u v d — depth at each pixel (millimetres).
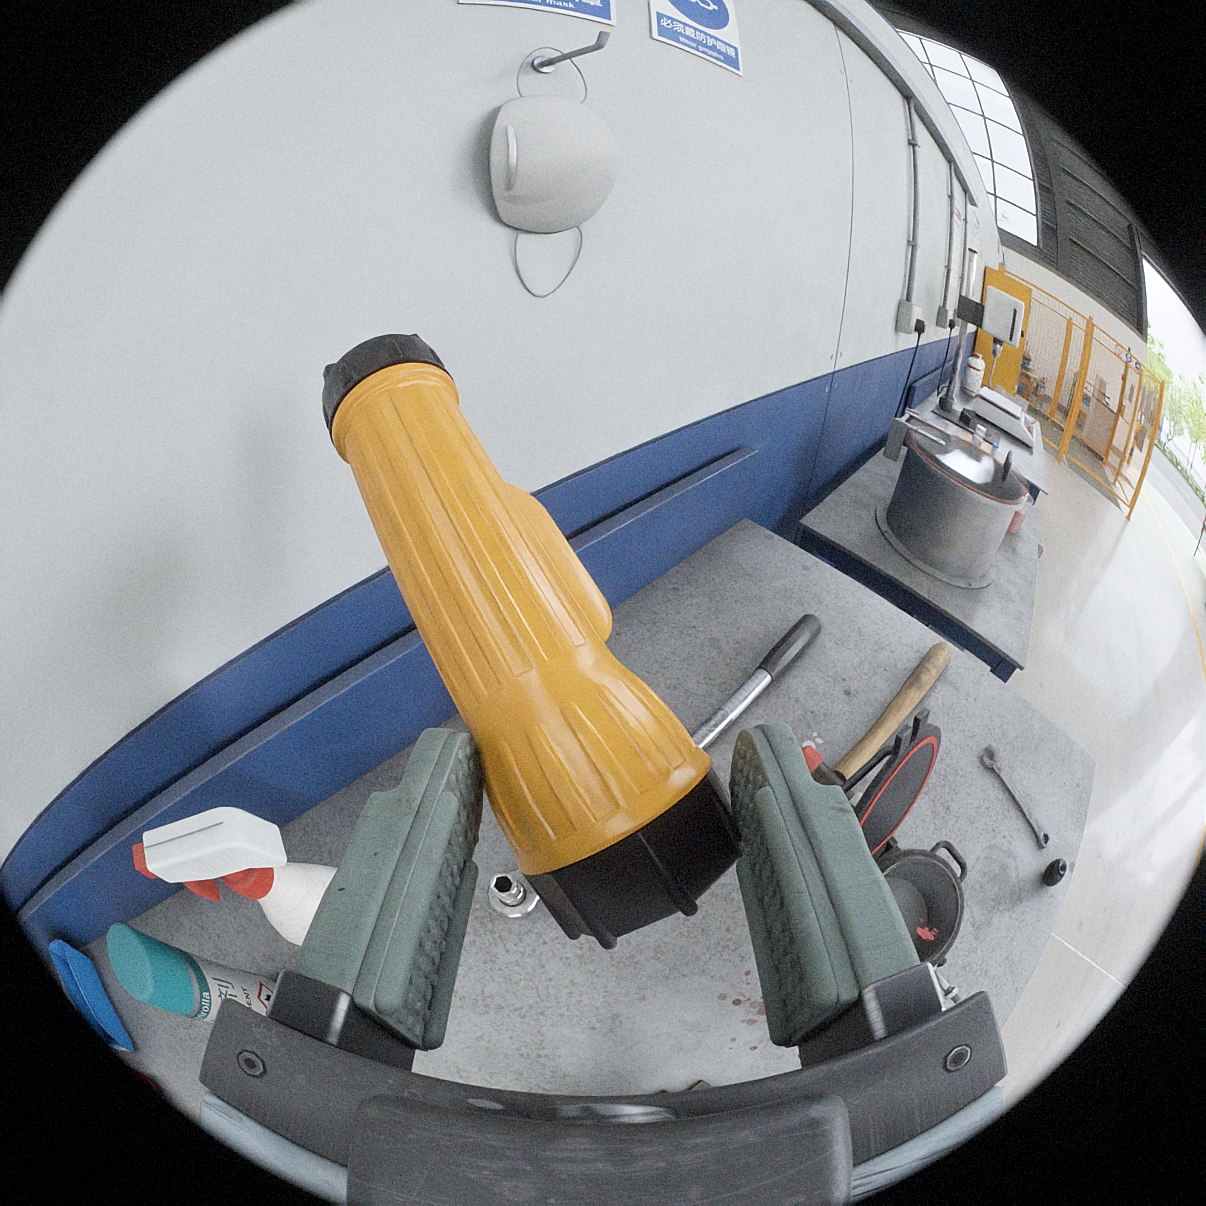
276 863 179
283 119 117
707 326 497
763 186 414
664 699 507
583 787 97
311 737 365
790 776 85
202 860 147
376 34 92
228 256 165
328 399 141
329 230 203
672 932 330
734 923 331
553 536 146
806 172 441
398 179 208
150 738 262
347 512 331
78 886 160
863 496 993
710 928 330
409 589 123
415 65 139
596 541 511
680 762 106
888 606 598
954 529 729
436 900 72
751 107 317
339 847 375
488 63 166
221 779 304
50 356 89
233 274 176
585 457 481
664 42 205
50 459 125
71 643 179
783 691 508
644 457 546
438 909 73
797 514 1021
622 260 370
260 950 275
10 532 106
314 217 190
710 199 384
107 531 186
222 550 267
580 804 95
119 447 172
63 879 142
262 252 181
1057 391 3982
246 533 276
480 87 183
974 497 660
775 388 676
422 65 142
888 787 254
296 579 324
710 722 459
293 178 159
